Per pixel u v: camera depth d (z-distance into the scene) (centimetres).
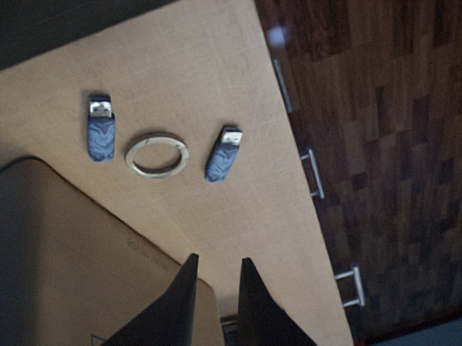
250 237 44.4
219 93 30.0
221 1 25.1
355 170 202.5
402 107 176.9
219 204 39.4
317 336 70.1
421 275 307.2
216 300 49.8
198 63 27.9
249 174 37.0
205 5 25.1
